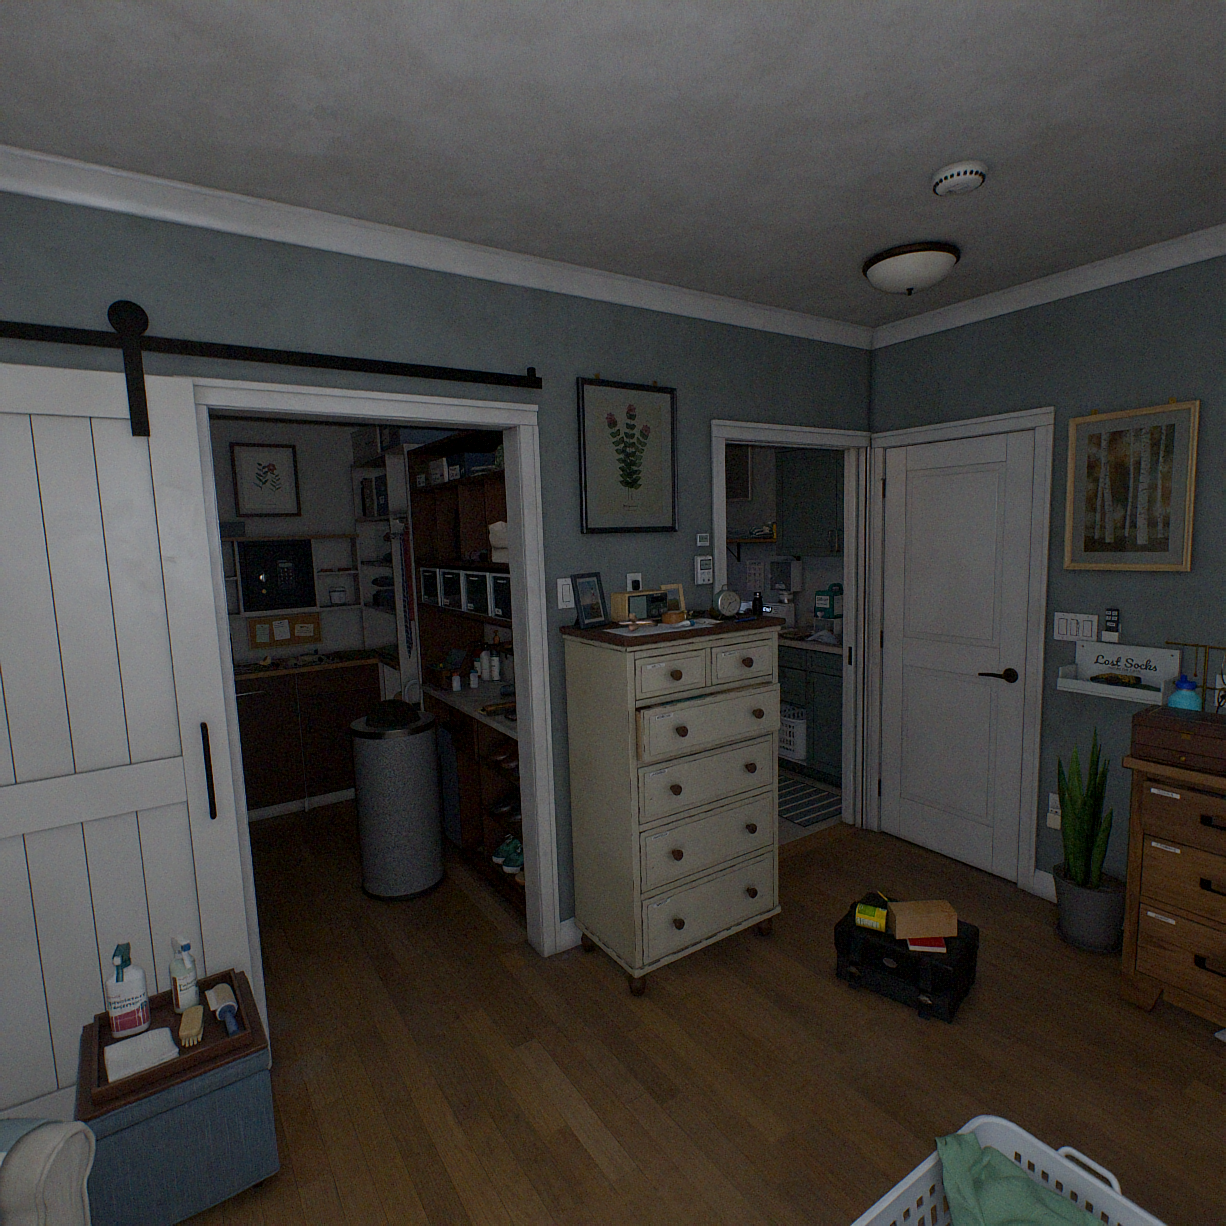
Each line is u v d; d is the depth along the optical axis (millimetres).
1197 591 2528
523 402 2515
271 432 4392
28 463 1740
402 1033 2352
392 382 2257
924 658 3456
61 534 1787
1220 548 2462
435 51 1387
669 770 2450
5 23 1278
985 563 3163
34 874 1813
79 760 1846
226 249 1976
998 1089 2045
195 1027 1772
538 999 2503
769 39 1382
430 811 3278
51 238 1767
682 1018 2383
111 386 1810
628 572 2830
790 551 4818
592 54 1409
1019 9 1321
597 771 2542
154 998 1908
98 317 1831
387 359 2243
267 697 4112
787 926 2911
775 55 1429
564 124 1648
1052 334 2845
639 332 2764
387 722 3290
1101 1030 2267
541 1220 1697
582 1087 2100
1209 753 2135
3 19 1268
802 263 2569
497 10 1283
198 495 1936
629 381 2757
